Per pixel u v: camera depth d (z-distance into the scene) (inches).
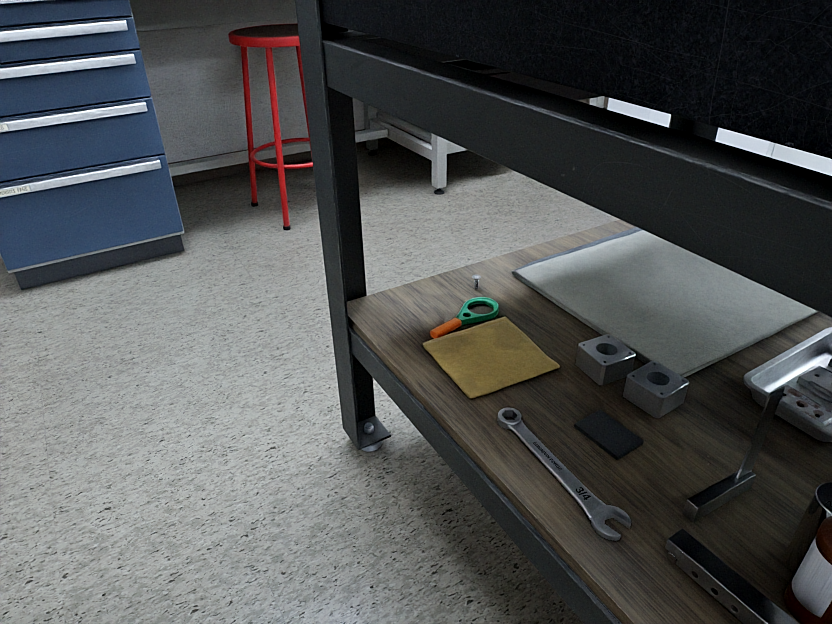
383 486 46.52
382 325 41.12
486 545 41.94
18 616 37.67
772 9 12.40
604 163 17.51
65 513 44.52
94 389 56.74
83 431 51.93
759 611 22.41
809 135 12.51
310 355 60.96
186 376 58.28
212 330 64.97
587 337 39.64
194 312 68.09
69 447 50.31
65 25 60.82
